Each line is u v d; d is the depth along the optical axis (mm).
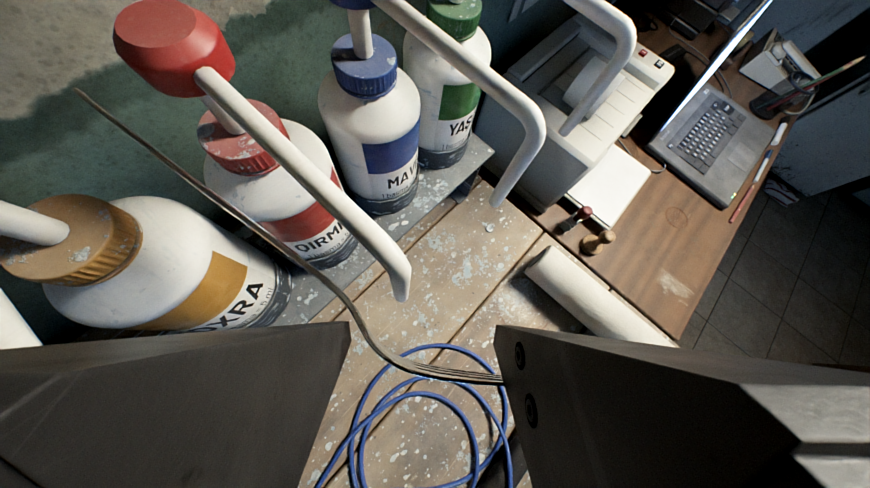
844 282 1603
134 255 133
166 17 99
